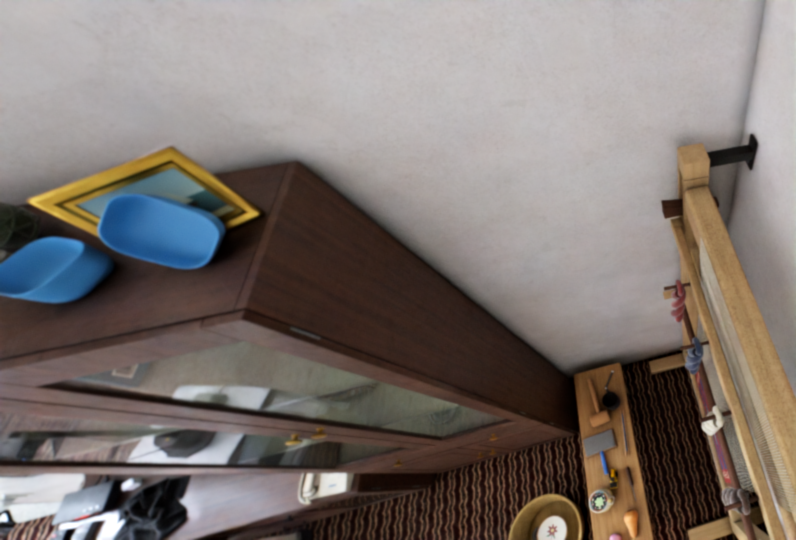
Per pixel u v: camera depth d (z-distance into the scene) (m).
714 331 0.833
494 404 1.163
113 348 0.482
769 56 0.678
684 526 1.864
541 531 1.777
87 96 0.515
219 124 0.587
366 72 0.579
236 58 0.523
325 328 0.624
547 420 1.611
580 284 1.308
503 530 1.847
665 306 1.674
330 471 1.304
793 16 0.573
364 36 0.540
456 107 0.663
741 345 0.676
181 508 1.432
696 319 1.636
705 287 0.932
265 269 0.548
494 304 1.270
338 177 0.718
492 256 1.047
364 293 0.731
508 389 1.290
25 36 0.451
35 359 0.470
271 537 1.655
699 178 0.849
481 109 0.678
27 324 0.492
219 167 0.643
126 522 1.394
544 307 1.382
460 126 0.695
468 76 0.624
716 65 0.727
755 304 0.712
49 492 1.629
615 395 1.868
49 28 0.451
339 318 0.657
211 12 0.476
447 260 1.010
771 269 0.930
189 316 0.500
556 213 0.966
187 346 0.518
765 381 0.637
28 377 0.486
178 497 1.452
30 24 0.444
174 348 0.514
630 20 0.616
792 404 0.618
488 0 0.542
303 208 0.638
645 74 0.704
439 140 0.708
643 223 1.102
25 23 0.442
